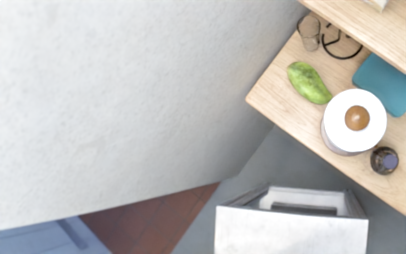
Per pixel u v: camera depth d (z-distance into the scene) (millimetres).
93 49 412
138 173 758
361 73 1028
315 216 1037
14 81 311
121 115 564
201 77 771
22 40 296
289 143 1930
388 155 855
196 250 1844
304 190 1760
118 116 557
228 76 913
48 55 343
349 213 1279
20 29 286
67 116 432
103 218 1863
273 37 1034
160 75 609
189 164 1057
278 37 1074
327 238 1026
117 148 611
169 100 698
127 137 624
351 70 1088
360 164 1048
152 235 1853
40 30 313
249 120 1392
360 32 680
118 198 730
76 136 475
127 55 488
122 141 615
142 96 594
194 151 1028
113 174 650
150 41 521
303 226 1032
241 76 1001
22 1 271
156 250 1840
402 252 1843
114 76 487
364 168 1047
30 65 324
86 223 1856
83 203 594
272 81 1084
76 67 399
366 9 687
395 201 1032
